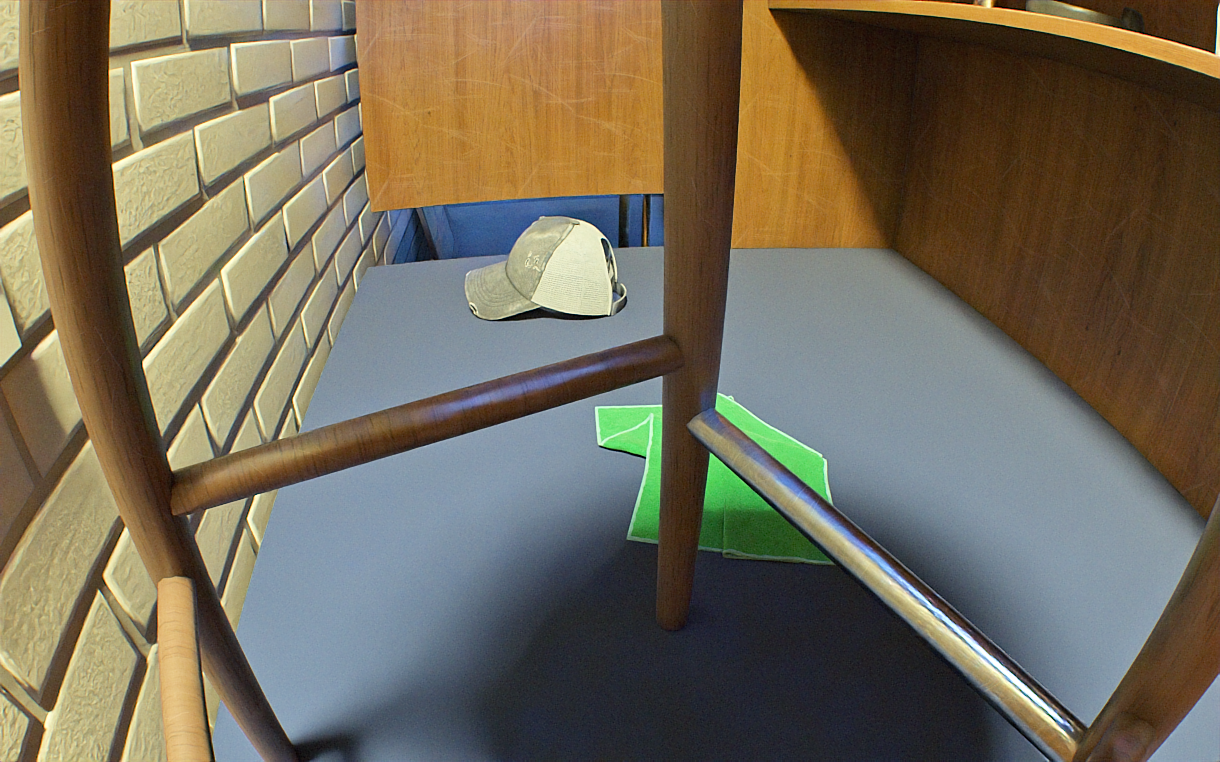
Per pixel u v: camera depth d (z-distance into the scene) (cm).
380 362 90.0
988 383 86.0
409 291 111.9
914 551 58.1
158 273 42.1
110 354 16.9
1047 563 54.5
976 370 89.3
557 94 109.6
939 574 55.1
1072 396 82.8
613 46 106.2
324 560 57.0
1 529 21.2
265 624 49.5
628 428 76.2
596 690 46.4
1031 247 91.5
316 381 87.3
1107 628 45.7
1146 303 66.8
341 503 64.2
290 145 75.6
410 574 56.3
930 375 87.8
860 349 94.3
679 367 32.5
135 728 29.5
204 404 50.2
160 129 40.6
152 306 41.1
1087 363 80.9
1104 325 76.3
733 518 61.8
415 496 65.7
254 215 63.7
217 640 26.5
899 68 114.1
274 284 71.4
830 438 74.8
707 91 23.1
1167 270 61.8
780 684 46.3
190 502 22.2
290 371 76.0
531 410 29.1
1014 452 71.2
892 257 131.9
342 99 102.5
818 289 114.0
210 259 52.4
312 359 86.2
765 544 59.2
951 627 21.6
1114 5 58.1
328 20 88.5
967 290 111.8
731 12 21.2
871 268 125.1
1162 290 63.3
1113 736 12.2
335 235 101.0
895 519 62.2
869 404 81.2
